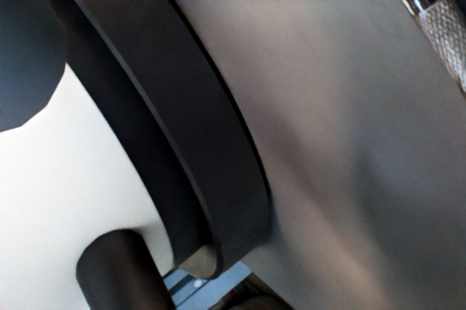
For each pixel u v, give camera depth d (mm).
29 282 302
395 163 240
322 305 362
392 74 213
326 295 350
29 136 288
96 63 292
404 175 240
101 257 302
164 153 307
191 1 280
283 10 237
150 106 289
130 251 304
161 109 289
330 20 221
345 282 325
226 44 279
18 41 139
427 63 199
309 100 257
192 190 320
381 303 309
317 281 348
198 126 296
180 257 345
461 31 174
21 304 305
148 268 302
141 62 285
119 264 300
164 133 293
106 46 293
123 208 307
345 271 318
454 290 258
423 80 204
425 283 271
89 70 292
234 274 1208
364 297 319
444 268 254
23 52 139
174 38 288
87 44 292
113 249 303
